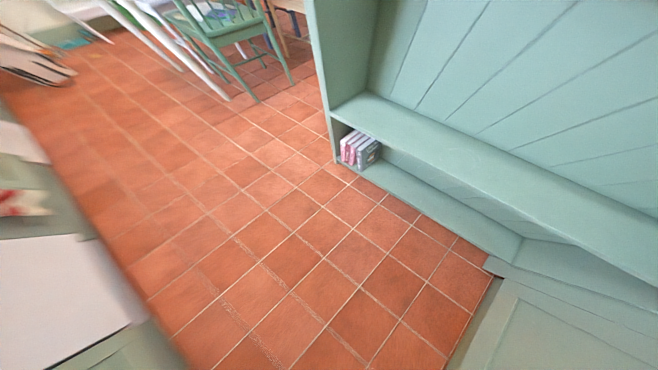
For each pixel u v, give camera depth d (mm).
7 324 381
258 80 1236
